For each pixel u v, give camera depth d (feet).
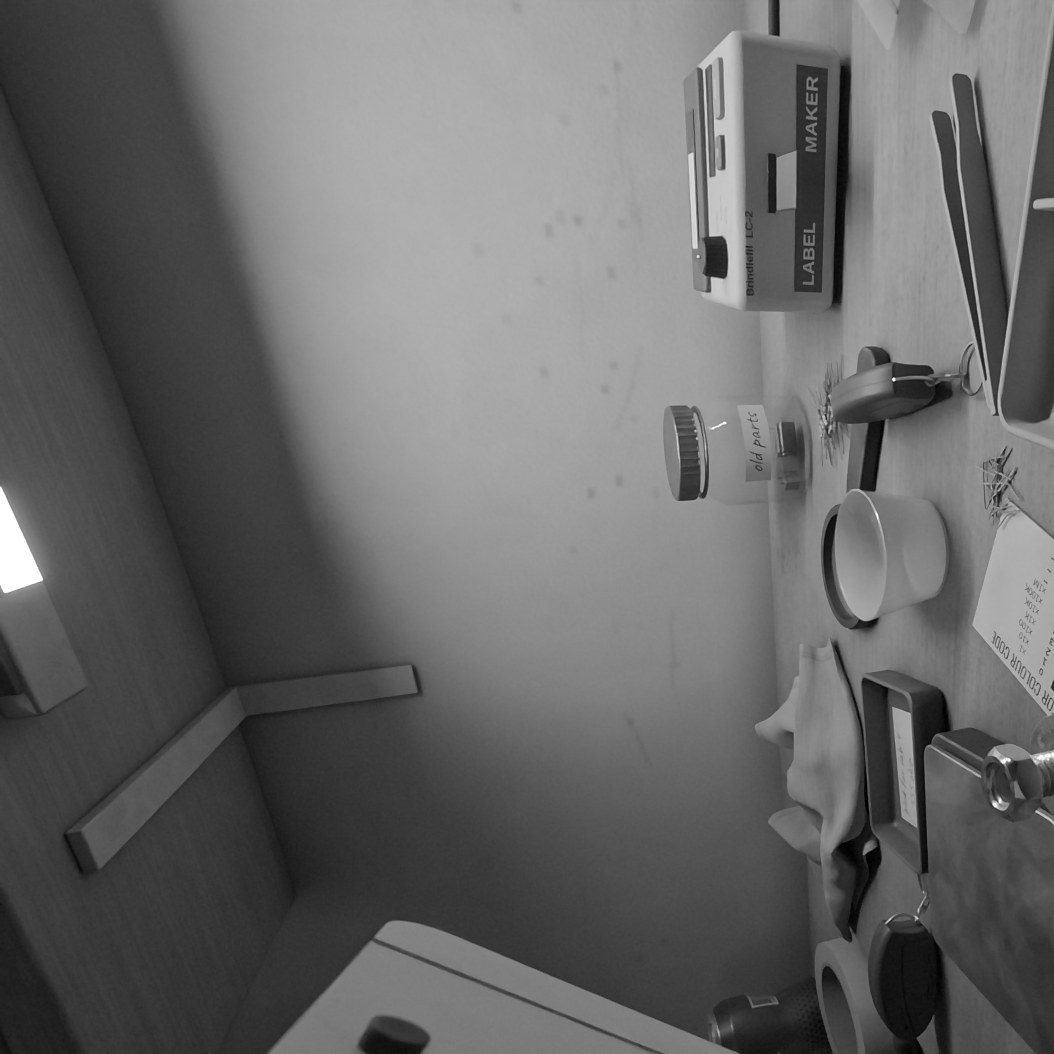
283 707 1.660
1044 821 0.761
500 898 2.021
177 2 1.288
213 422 1.472
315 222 1.432
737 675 2.067
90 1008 1.087
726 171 1.139
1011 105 0.777
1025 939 0.828
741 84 1.069
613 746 2.000
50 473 1.174
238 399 1.475
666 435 1.525
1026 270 0.709
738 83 1.068
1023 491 0.854
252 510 1.540
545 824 2.000
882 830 1.316
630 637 1.921
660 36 1.536
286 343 1.474
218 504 1.517
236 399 1.474
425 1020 0.193
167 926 1.285
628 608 1.895
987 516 0.933
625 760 2.026
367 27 1.376
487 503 1.697
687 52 1.561
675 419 1.428
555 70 1.491
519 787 1.940
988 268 0.827
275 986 1.875
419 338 1.549
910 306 1.041
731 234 1.168
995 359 0.826
